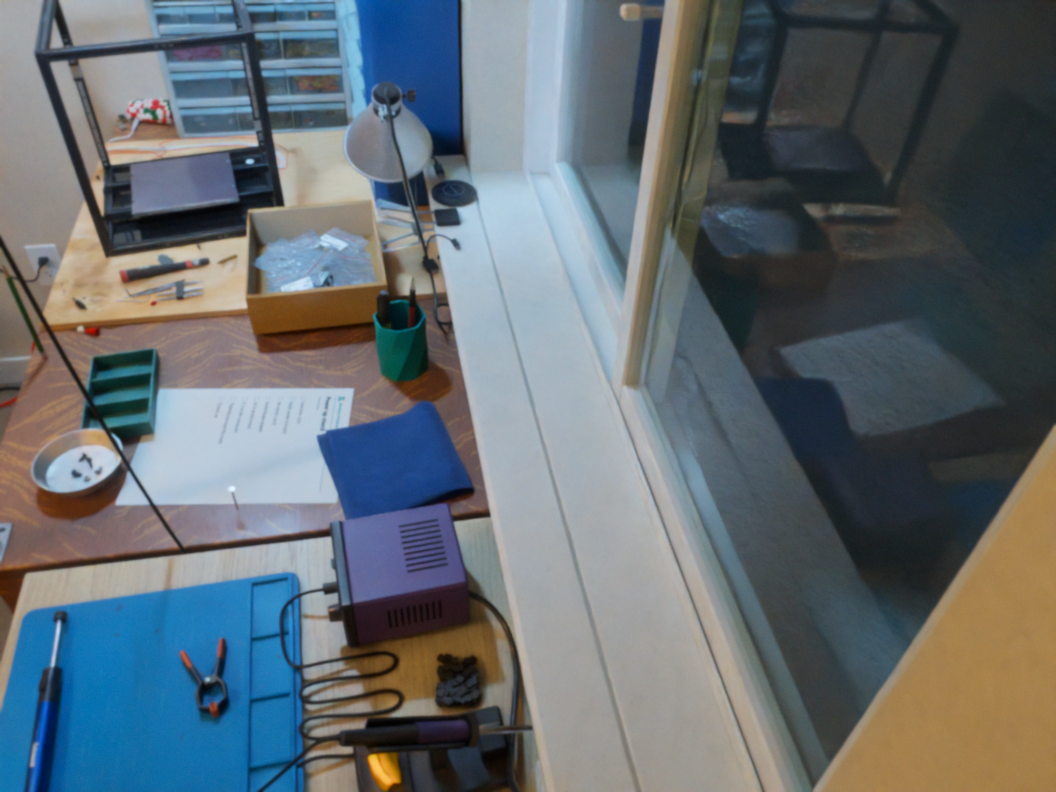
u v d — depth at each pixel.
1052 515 0.231
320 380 1.255
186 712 0.857
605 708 0.768
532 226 1.348
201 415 1.192
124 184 1.557
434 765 0.805
